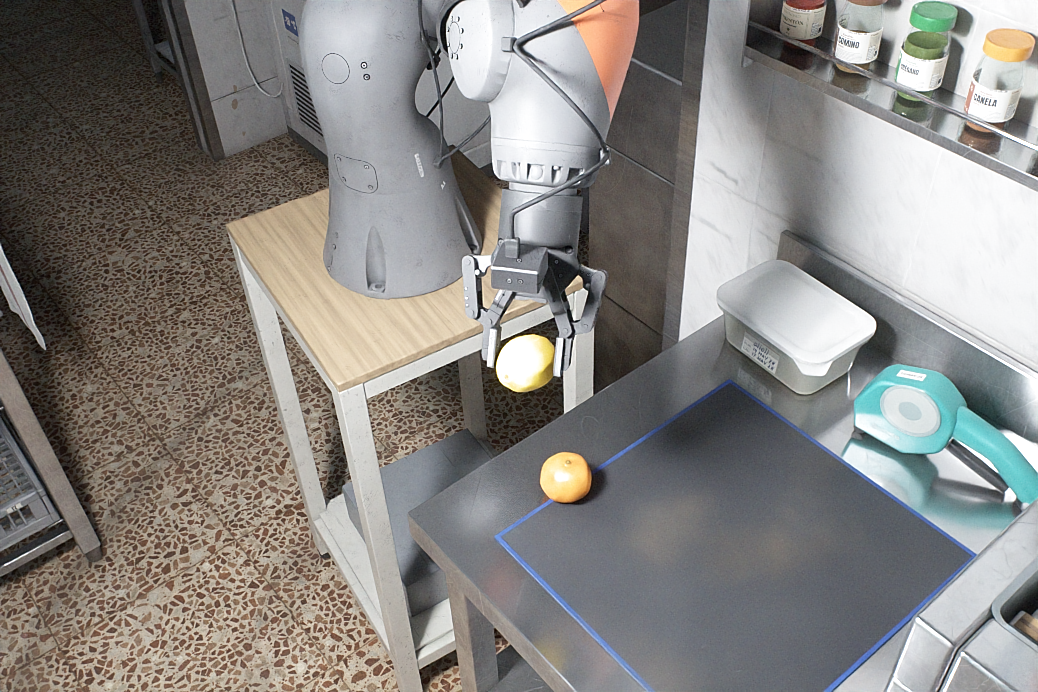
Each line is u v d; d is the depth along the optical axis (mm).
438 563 1226
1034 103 1096
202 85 3244
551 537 1196
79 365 2731
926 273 1312
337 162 1436
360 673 2052
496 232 1637
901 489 1230
